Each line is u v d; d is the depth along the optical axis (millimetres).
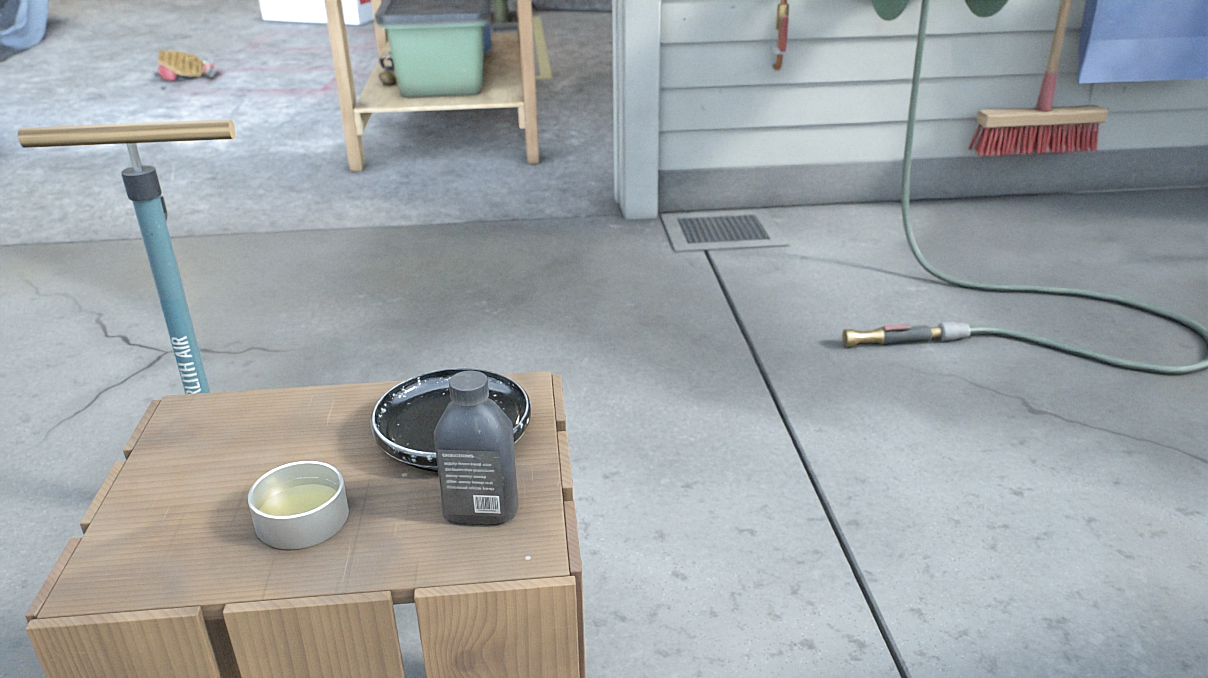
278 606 713
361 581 734
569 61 4280
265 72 4168
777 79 2510
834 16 2448
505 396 932
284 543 761
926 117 2603
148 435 911
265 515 751
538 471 853
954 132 2639
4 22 4639
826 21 2451
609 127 3382
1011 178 2715
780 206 2687
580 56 4364
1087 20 2420
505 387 938
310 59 4379
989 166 2689
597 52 4432
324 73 4139
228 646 1125
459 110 3599
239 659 733
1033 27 2511
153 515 806
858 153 2636
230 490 835
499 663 764
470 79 2985
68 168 3060
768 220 2587
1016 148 2564
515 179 2916
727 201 2660
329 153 3162
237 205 2751
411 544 770
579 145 3204
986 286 2199
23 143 1199
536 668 771
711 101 2526
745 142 2591
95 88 3959
